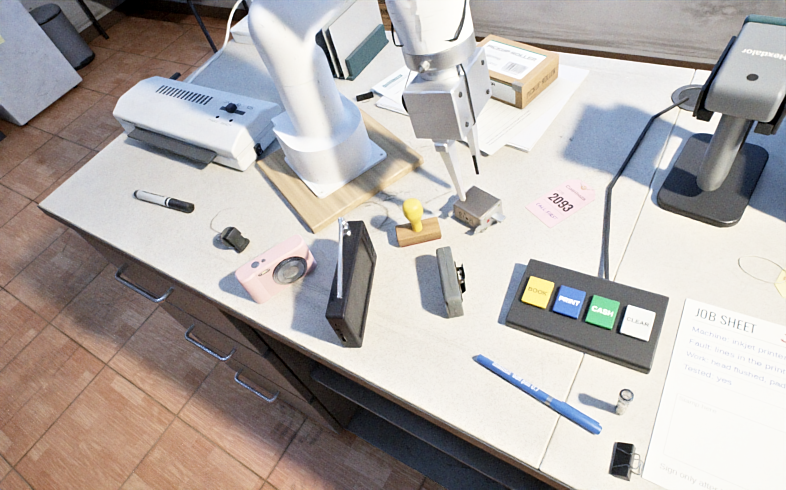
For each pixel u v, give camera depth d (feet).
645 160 2.272
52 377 5.890
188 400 5.317
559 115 2.577
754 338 1.684
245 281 2.083
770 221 1.949
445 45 1.595
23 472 5.197
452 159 1.905
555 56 2.594
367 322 2.051
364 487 4.407
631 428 1.598
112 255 3.216
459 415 1.739
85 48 11.012
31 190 8.460
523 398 1.729
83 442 5.268
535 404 1.708
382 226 2.359
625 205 2.141
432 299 2.054
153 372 5.634
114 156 3.221
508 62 2.649
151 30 11.549
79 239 7.377
